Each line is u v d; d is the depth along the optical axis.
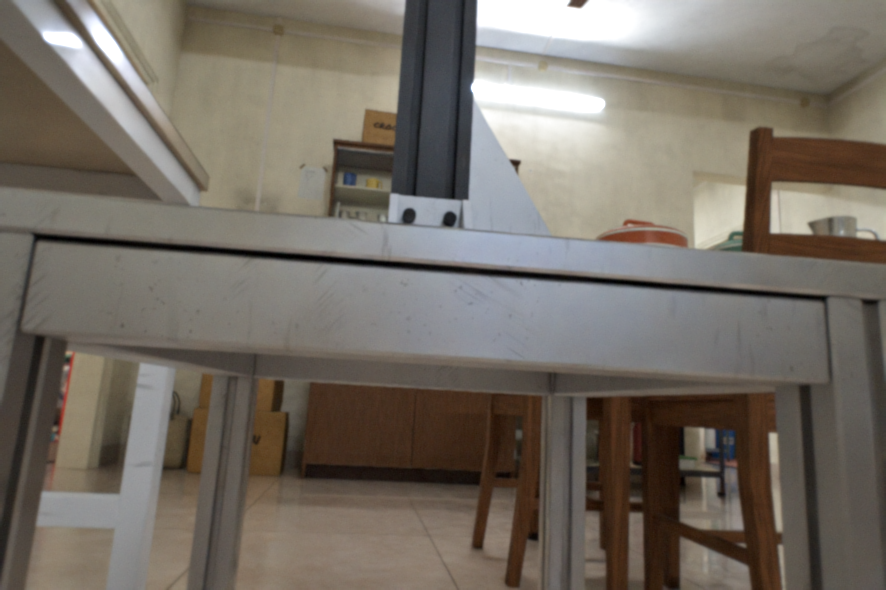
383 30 3.833
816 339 0.245
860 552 0.228
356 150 3.352
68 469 2.754
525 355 0.230
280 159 3.596
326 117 3.689
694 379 0.262
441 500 2.474
